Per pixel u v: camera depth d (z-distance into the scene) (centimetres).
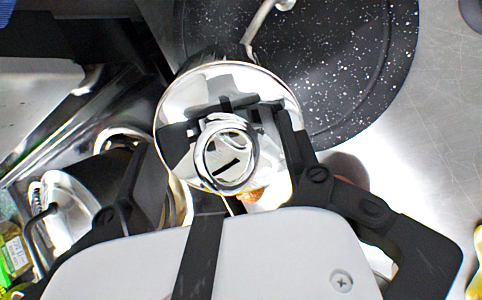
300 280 6.9
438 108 24.3
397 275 8.3
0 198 86.5
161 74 40.2
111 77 39.3
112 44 35.7
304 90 26.7
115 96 42.0
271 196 35.8
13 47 26.7
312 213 8.3
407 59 23.5
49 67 28.5
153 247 8.6
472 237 25.7
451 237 26.5
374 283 6.8
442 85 23.7
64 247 38.4
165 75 40.6
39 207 71.8
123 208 12.7
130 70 38.4
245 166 16.6
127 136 50.5
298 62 26.0
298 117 15.7
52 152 60.1
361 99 25.7
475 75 22.5
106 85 41.3
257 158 15.2
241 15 27.5
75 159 58.6
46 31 29.8
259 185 17.6
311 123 28.4
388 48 23.7
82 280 8.3
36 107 33.9
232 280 7.2
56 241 39.3
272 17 26.0
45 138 55.2
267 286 7.0
